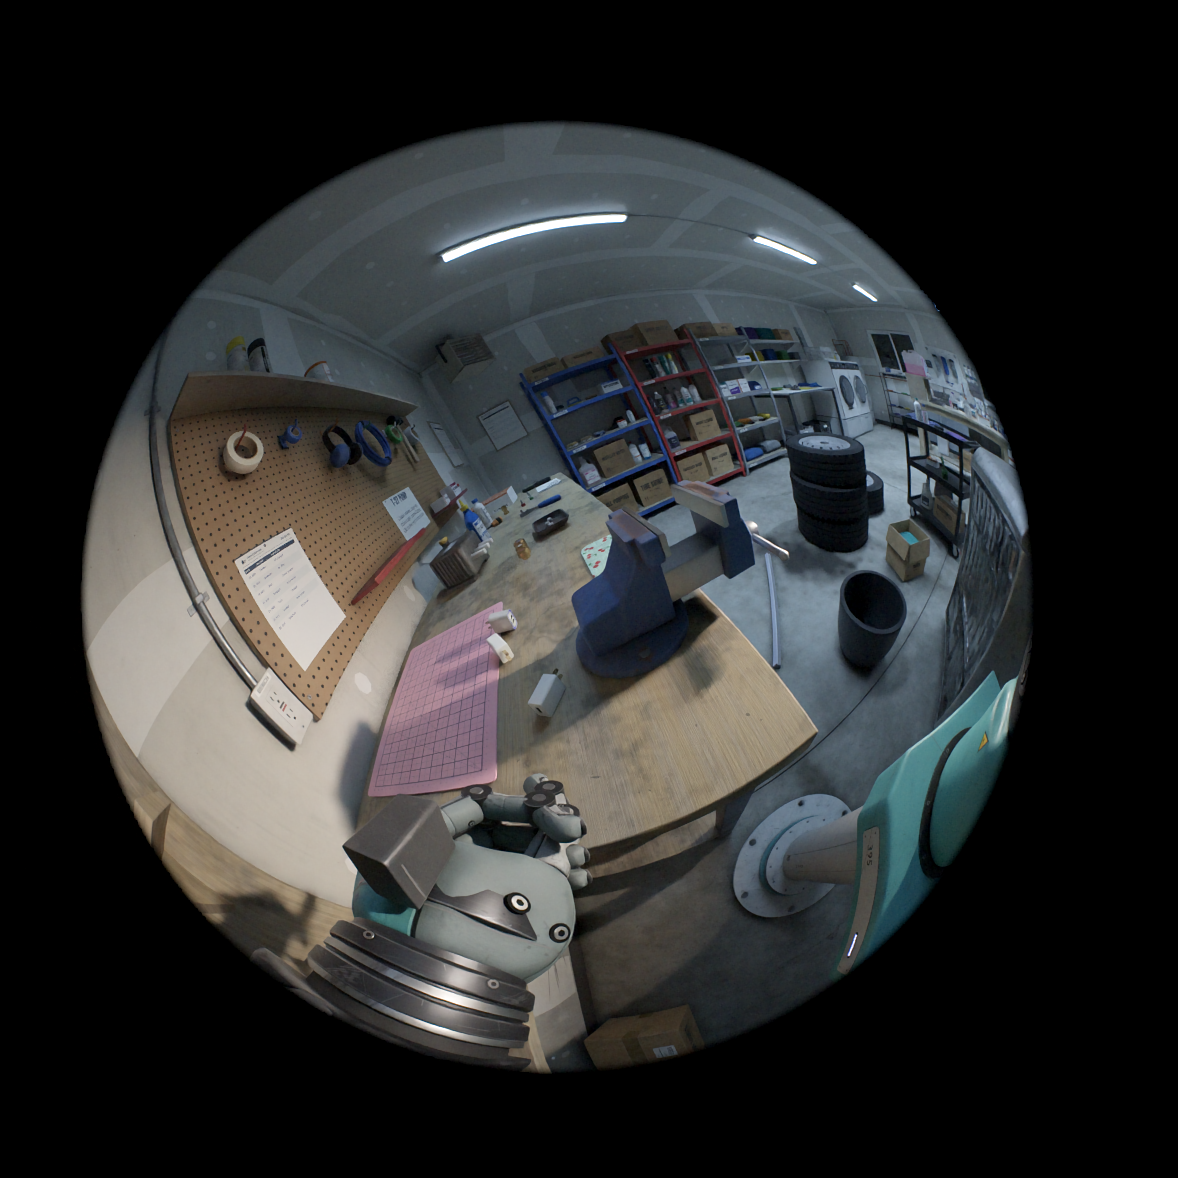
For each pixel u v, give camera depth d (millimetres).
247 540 297
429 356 1919
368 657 598
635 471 2588
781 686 235
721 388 2228
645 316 2025
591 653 404
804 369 2076
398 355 1537
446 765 361
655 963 255
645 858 591
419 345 1583
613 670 368
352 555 647
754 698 246
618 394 2442
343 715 438
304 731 295
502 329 2047
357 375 919
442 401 2396
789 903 215
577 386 2498
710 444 2688
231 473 241
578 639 446
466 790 107
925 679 359
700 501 323
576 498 1139
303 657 381
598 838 207
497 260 798
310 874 133
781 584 1377
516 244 662
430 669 605
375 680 585
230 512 249
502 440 2705
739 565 347
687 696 297
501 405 2513
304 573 453
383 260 368
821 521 1239
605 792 250
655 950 313
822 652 926
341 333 749
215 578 206
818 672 878
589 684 385
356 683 519
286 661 336
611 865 613
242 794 124
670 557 376
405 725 480
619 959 318
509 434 2683
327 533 565
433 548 1224
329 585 527
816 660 924
